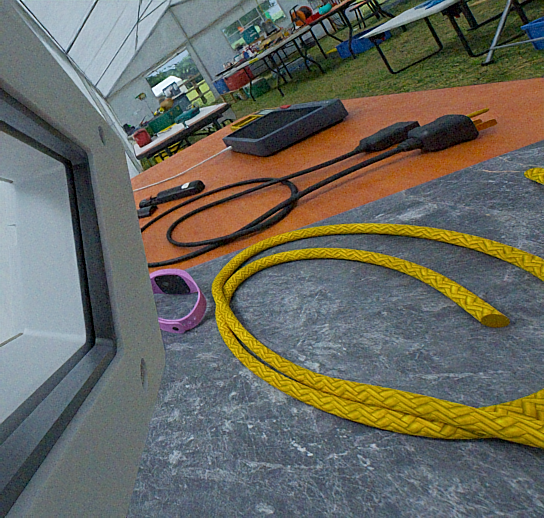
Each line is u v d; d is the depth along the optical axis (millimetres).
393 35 3283
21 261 52
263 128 564
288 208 323
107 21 3792
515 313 140
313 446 139
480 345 137
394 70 2303
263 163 489
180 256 362
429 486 110
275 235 301
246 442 156
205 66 7626
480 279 160
